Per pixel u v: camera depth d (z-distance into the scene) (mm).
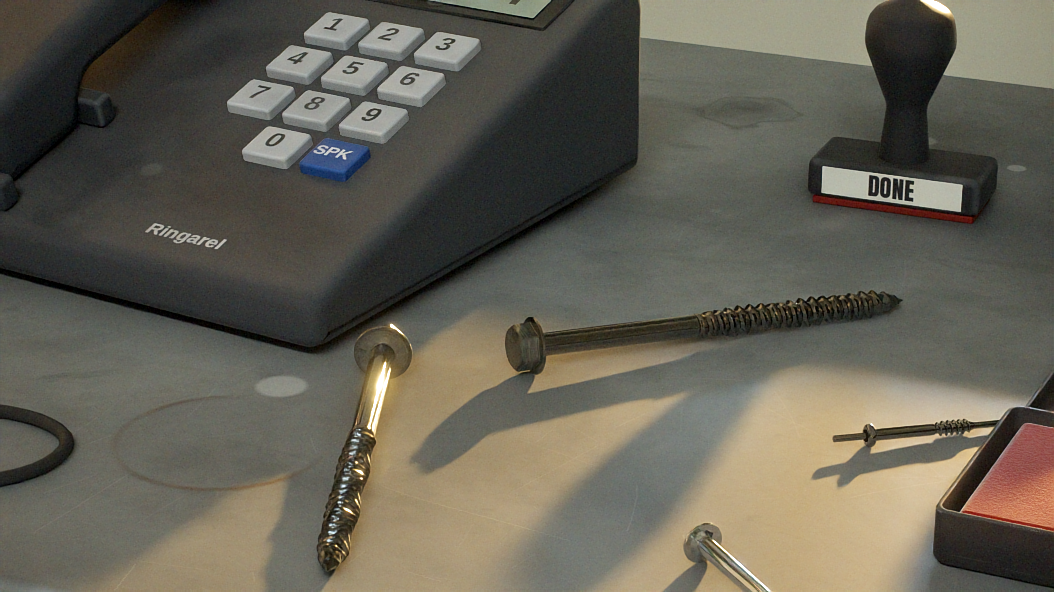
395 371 776
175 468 722
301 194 827
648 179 944
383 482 714
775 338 808
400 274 815
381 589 658
